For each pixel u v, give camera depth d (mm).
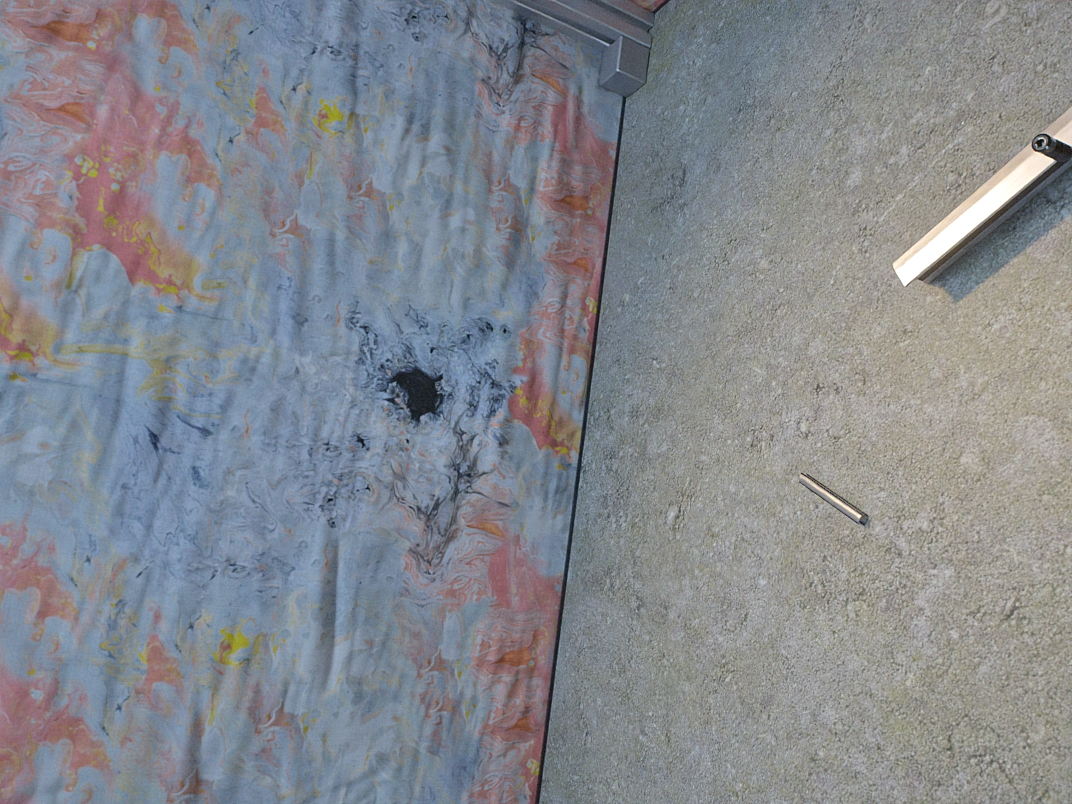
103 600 529
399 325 646
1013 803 322
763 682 467
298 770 583
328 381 615
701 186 626
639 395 653
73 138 538
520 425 694
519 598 682
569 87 744
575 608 684
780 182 538
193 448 563
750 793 459
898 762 375
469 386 673
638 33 740
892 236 440
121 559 536
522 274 706
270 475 588
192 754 548
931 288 409
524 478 693
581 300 734
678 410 599
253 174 597
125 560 537
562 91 740
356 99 641
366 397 629
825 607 435
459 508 661
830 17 520
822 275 485
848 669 413
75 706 516
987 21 405
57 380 524
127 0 560
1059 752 310
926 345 406
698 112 650
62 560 518
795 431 482
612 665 616
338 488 613
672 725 536
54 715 509
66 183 534
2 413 507
